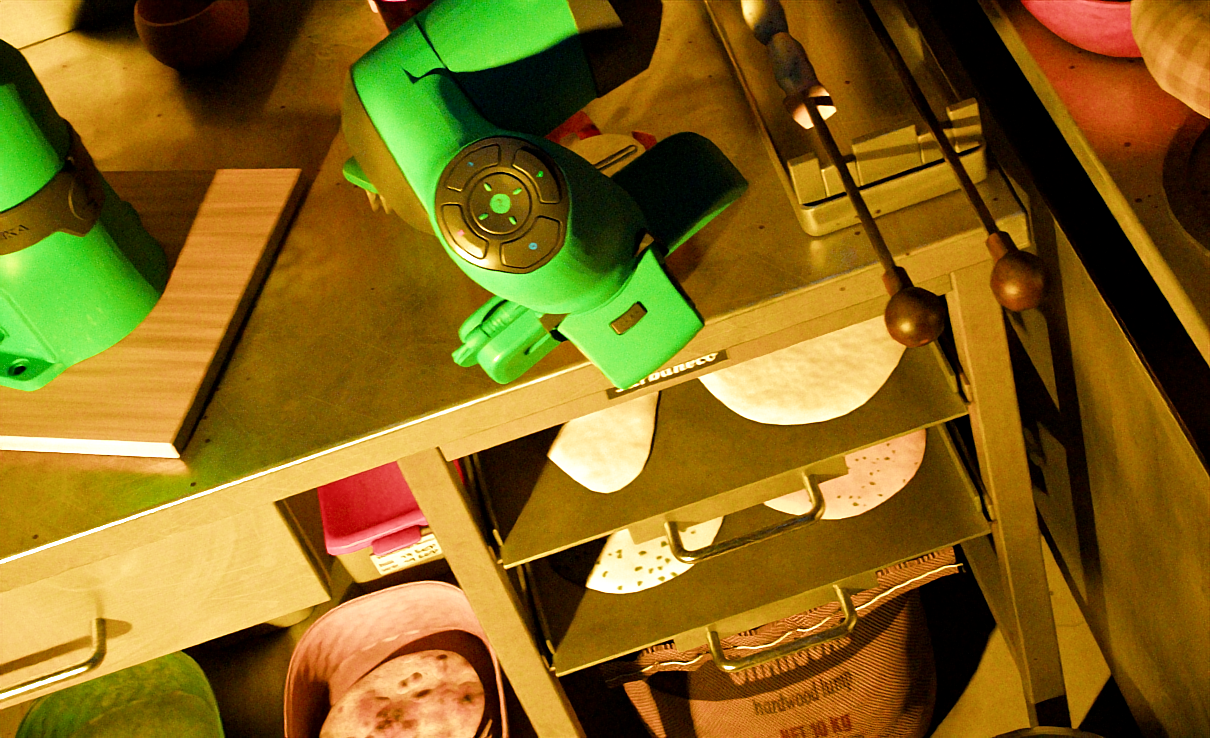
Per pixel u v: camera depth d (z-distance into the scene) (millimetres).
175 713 1995
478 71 1076
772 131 1485
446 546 1508
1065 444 1743
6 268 1438
